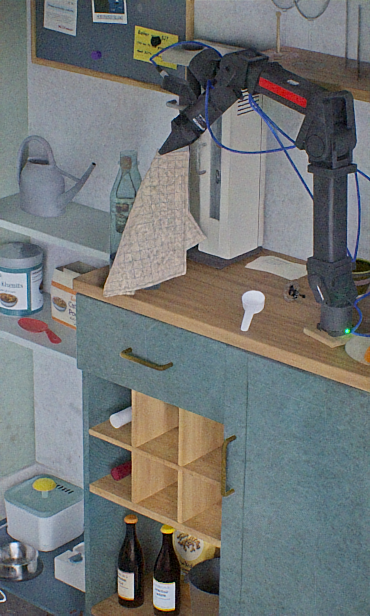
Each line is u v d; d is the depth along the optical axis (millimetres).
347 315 3077
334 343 3061
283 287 3349
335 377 2989
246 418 3166
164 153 3215
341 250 3055
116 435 3487
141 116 3701
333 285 3061
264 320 3184
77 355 3441
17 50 3860
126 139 3753
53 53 3815
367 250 3389
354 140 3002
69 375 4114
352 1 3235
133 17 3618
